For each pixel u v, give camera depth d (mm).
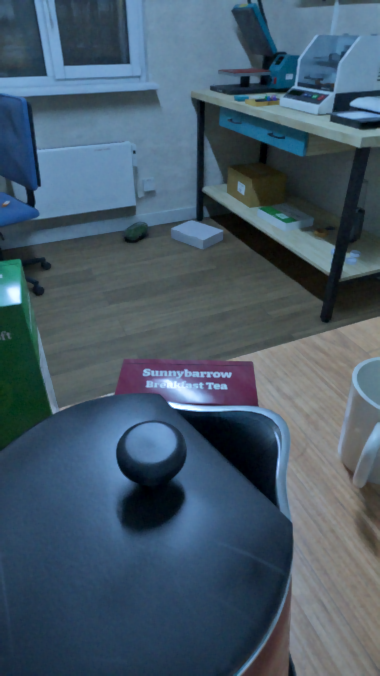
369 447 347
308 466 428
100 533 137
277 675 152
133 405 187
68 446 167
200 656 114
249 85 2827
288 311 2336
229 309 2353
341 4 2424
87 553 132
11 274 320
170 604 122
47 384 360
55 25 2468
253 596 126
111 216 3182
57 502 146
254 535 139
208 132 3137
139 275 2677
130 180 2997
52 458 162
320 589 335
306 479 416
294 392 514
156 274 2687
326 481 414
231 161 3333
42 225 3016
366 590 334
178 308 2363
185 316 2297
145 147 3013
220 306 2379
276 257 2881
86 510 144
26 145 2155
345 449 421
